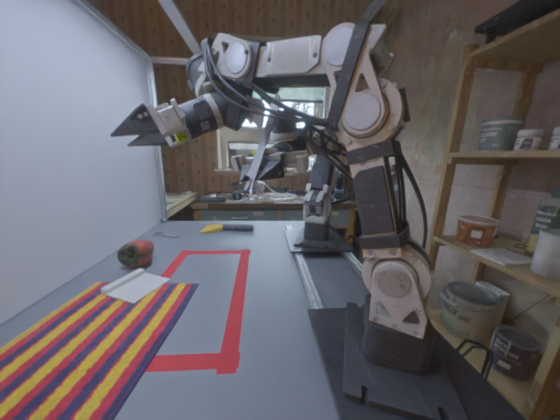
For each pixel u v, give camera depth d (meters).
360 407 0.249
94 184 0.611
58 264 0.502
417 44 1.379
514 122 0.677
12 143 0.406
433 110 1.258
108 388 0.285
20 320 0.400
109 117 0.670
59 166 0.504
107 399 0.272
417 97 1.385
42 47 0.460
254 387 0.295
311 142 0.320
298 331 0.394
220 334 0.383
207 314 0.431
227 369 0.319
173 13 0.605
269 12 1.736
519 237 0.841
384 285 0.269
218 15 1.707
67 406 0.263
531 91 0.789
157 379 0.302
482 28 0.674
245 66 0.308
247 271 0.599
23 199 0.426
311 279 0.528
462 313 0.820
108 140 0.666
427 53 1.297
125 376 0.302
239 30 1.745
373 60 0.274
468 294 0.840
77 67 0.550
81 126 0.565
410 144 1.453
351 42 0.234
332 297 0.495
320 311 0.408
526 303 0.817
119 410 0.263
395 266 0.260
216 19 1.712
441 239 0.850
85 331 0.377
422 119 1.344
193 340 0.369
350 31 0.234
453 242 0.818
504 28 0.659
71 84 0.533
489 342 0.809
